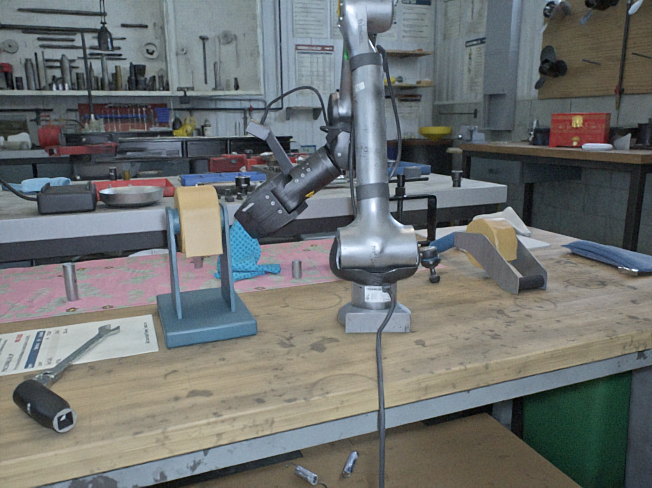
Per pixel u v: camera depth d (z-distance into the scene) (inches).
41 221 42.03
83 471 19.03
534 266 35.84
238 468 58.05
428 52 197.56
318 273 39.40
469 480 50.24
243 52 173.32
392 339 27.55
